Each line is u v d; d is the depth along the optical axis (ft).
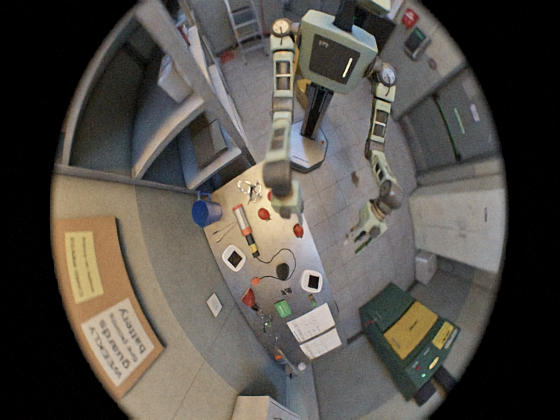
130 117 0.870
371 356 3.439
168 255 1.361
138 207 1.040
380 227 1.207
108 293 0.325
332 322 2.405
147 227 1.131
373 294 5.137
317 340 2.428
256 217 2.419
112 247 0.526
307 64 1.246
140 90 0.939
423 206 3.882
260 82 5.124
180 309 1.168
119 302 0.412
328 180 5.127
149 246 1.083
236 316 2.236
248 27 3.956
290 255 2.411
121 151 0.772
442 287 2.746
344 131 5.041
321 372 4.154
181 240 1.733
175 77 0.621
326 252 5.190
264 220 2.415
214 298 1.874
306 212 5.188
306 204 5.182
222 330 1.678
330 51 0.897
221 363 1.221
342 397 2.360
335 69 1.119
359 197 5.086
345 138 5.049
